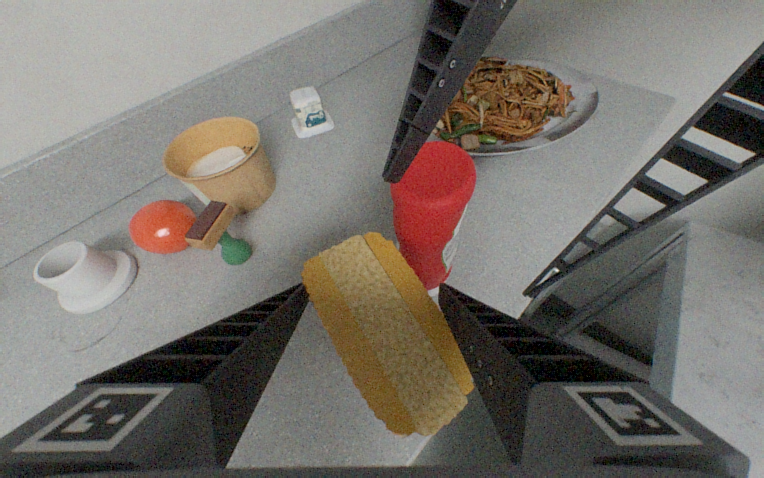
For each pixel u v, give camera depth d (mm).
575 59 604
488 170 395
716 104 88
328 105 511
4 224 343
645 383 79
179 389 72
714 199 591
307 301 186
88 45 326
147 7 343
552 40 610
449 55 134
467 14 127
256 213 383
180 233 328
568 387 76
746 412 379
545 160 398
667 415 67
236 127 388
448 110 423
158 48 369
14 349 303
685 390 398
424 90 157
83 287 306
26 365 293
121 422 62
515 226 342
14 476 53
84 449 55
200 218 287
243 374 96
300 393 260
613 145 404
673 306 481
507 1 136
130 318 313
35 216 359
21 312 327
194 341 101
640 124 424
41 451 55
